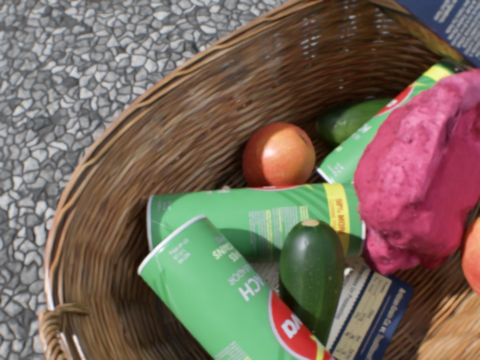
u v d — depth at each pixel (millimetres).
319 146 571
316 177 555
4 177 561
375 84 583
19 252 531
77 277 371
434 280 521
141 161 425
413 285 520
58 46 626
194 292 347
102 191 395
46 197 554
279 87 501
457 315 494
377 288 468
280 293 397
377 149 374
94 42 629
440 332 492
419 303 514
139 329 435
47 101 596
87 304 373
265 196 424
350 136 531
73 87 604
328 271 373
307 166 490
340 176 484
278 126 494
